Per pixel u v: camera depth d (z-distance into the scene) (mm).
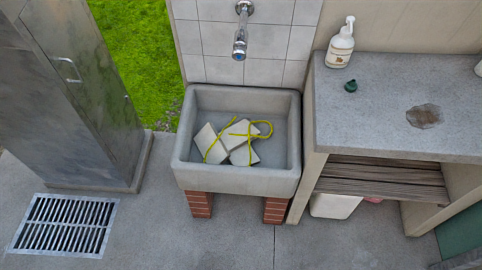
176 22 1136
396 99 1063
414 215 1573
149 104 2106
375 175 1366
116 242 1657
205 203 1530
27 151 1468
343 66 1126
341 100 1065
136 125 1752
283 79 1316
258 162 1345
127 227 1694
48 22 1001
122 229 1689
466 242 1345
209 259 1607
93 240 1666
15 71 1024
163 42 2393
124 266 1598
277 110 1432
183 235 1668
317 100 1066
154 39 2409
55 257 1627
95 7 2591
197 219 1708
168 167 1866
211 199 1669
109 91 1414
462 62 1136
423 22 1065
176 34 1188
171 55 2326
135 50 2354
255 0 1038
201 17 1109
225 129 1394
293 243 1640
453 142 979
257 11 1070
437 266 1505
